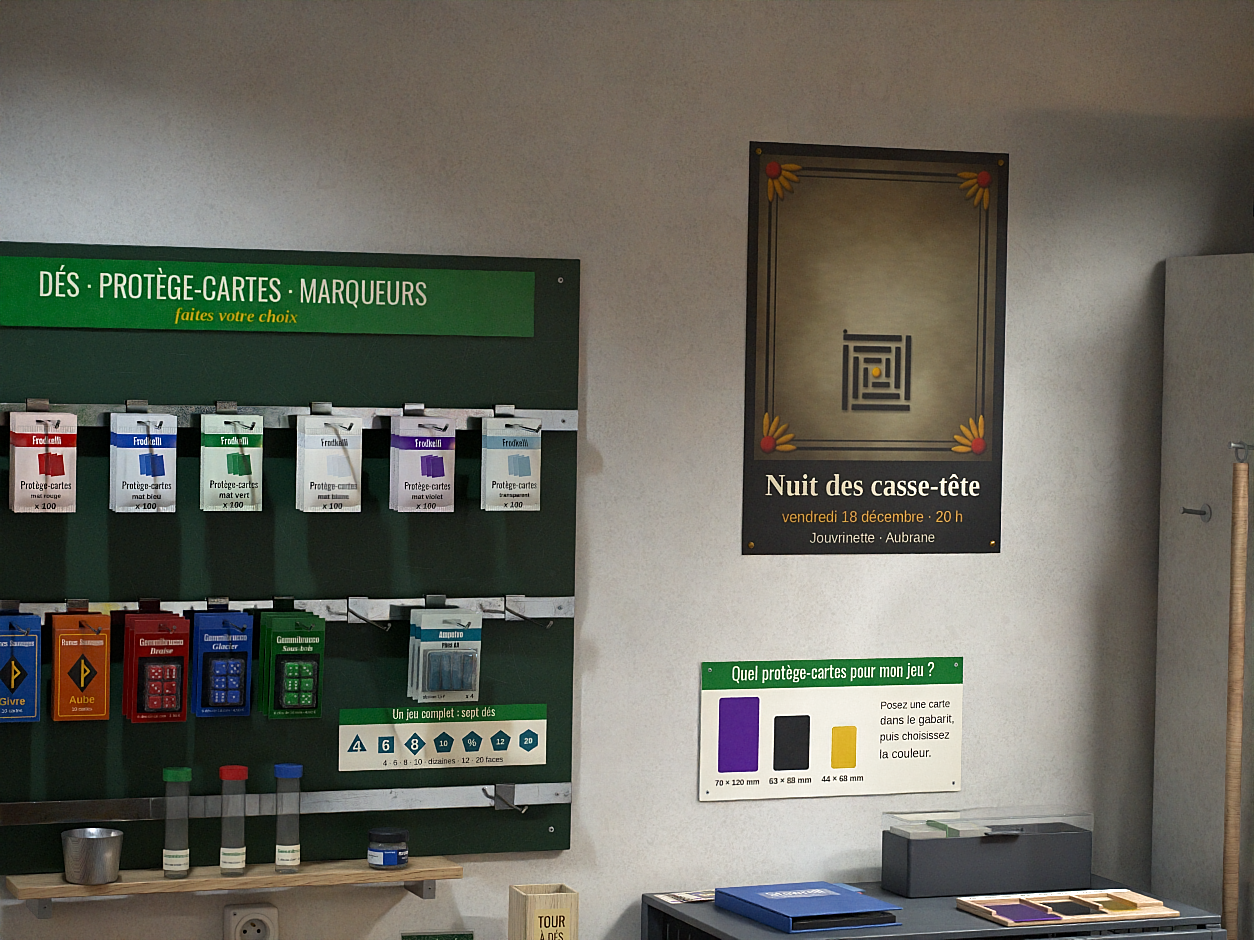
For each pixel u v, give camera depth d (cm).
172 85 394.3
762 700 428.2
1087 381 446.1
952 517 438.6
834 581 432.1
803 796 431.1
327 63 401.8
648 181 419.3
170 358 393.9
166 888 386.6
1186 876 441.7
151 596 392.2
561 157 414.5
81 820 389.0
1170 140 449.7
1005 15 438.8
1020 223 441.0
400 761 407.5
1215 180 452.8
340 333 402.2
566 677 415.9
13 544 387.4
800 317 428.5
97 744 392.3
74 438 380.2
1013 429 441.8
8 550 387.2
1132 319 448.5
